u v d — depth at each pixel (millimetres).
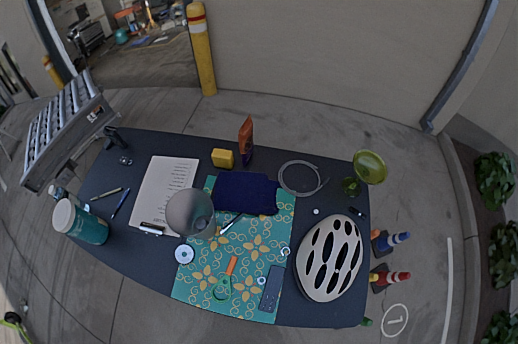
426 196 1355
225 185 623
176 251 523
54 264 982
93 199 602
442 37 851
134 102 2088
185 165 690
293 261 498
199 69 1747
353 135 1743
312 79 1777
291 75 1799
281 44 1528
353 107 1923
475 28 539
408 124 1835
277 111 1906
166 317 929
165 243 540
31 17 886
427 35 928
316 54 1529
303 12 1213
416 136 1770
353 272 385
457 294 771
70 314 770
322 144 1678
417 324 752
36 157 687
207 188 644
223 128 1785
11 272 729
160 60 2697
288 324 411
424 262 1033
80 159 1626
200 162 698
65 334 630
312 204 610
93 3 3021
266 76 1876
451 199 1307
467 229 1032
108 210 590
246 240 551
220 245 542
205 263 511
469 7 434
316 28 1310
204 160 707
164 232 555
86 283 965
